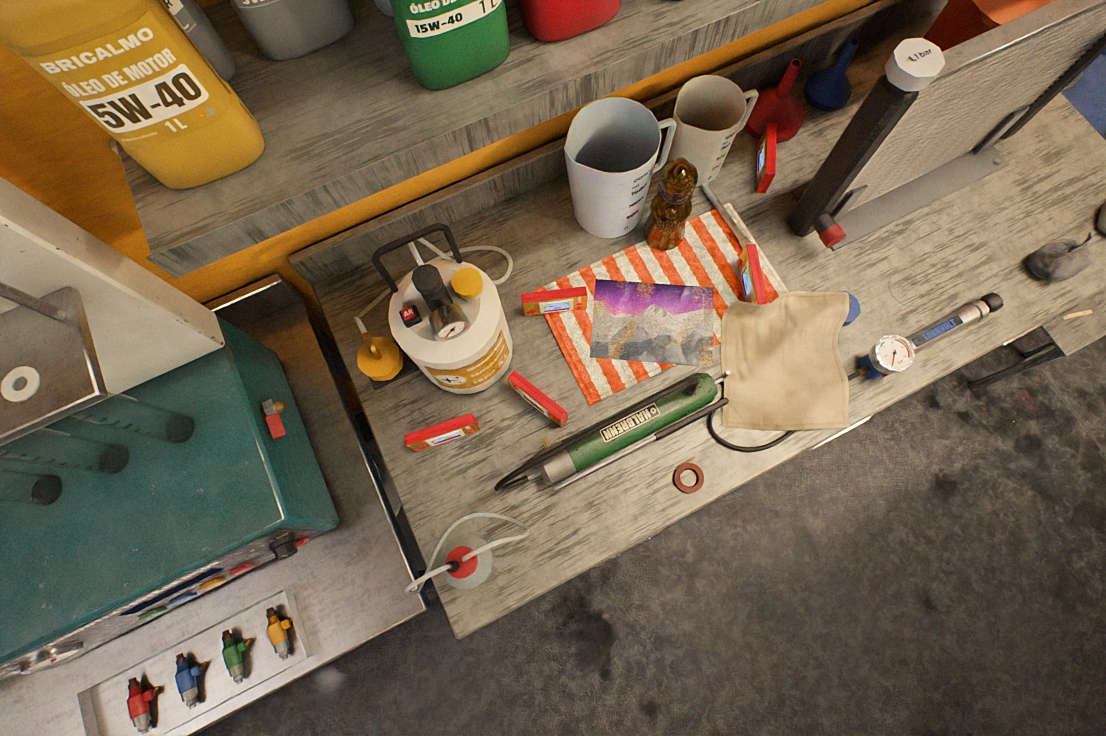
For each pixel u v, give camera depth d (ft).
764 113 3.489
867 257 3.339
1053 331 4.967
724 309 3.231
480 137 1.775
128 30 1.233
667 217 3.018
